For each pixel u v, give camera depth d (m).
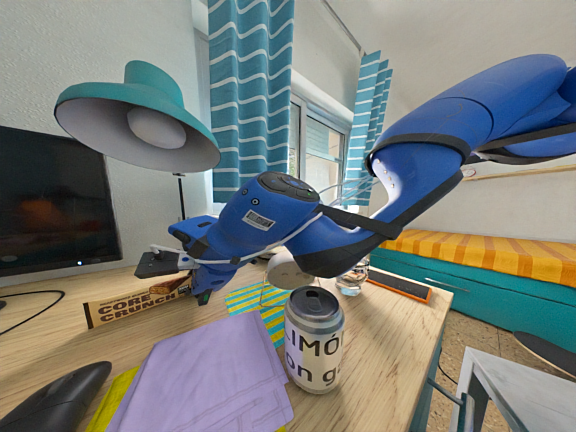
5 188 0.215
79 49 0.352
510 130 0.166
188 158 0.216
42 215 0.236
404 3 0.743
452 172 0.150
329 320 0.127
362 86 0.849
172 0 0.435
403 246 1.161
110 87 0.100
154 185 0.459
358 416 0.122
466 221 1.466
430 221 1.687
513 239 1.169
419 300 0.269
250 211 0.119
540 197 1.147
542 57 0.136
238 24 0.470
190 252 0.173
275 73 0.550
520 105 0.140
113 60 0.384
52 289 0.315
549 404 0.222
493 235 1.322
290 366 0.142
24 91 0.318
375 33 0.870
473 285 0.881
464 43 0.923
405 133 0.165
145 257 0.184
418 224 1.779
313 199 0.127
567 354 0.616
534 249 0.885
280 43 0.518
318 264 0.161
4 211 0.217
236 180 0.487
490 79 0.142
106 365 0.147
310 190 0.133
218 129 0.469
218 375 0.147
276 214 0.118
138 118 0.137
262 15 0.443
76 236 0.258
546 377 0.257
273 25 0.524
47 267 0.245
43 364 0.163
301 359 0.130
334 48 0.848
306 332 0.124
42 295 0.293
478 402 0.296
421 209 0.153
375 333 0.202
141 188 0.442
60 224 0.247
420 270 1.084
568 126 0.147
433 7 0.758
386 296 0.287
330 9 0.655
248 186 0.122
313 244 0.171
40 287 0.323
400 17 0.797
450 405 0.507
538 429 0.197
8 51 0.303
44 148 0.230
